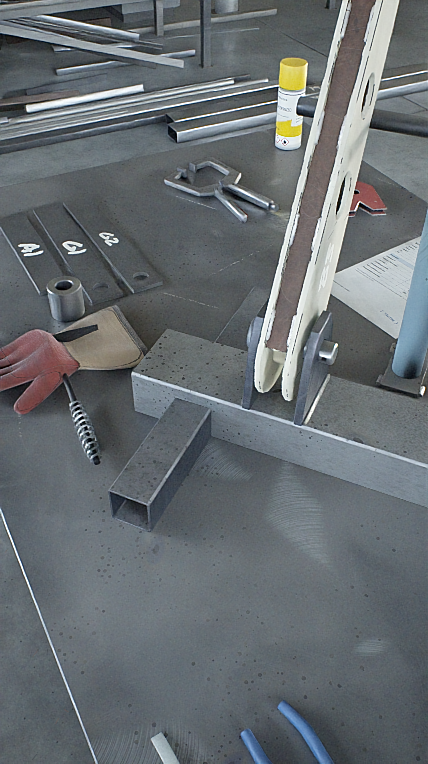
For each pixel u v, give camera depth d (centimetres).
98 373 117.0
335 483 100.2
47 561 90.5
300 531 94.1
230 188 161.8
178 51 452.3
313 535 93.7
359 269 140.0
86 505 97.1
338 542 92.9
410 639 83.0
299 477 101.0
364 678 79.6
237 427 102.7
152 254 143.7
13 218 151.9
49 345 115.1
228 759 73.2
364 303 131.7
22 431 107.2
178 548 92.1
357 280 137.2
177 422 100.4
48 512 96.2
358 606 86.1
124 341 120.1
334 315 129.0
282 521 95.3
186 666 80.5
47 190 163.3
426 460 92.8
